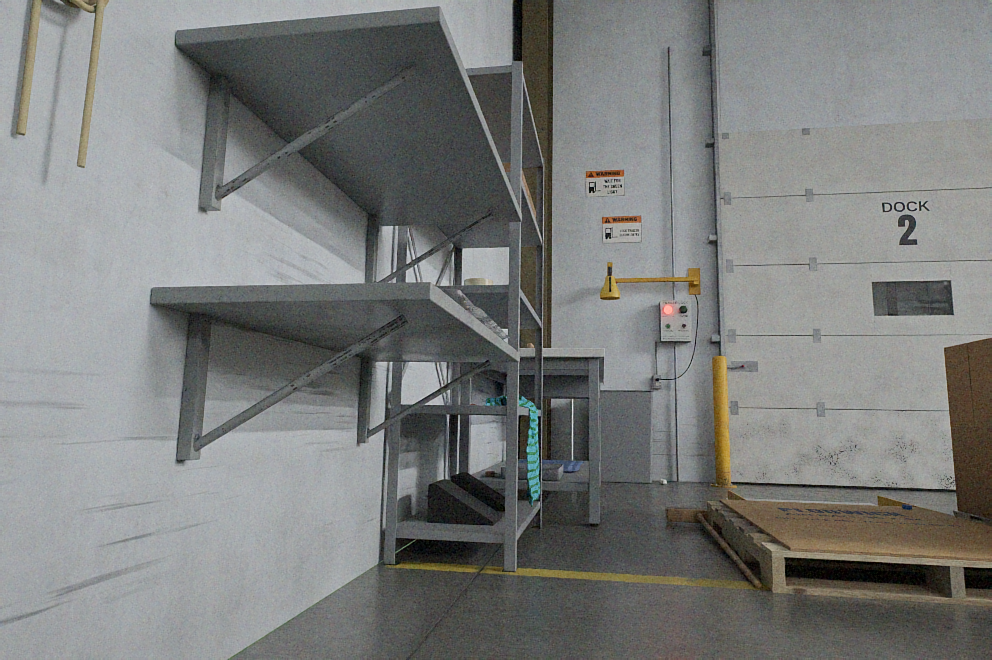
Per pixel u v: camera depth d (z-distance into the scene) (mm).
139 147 1061
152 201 1091
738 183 5584
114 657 1002
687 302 5469
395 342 1577
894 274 5263
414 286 1005
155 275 1097
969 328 5111
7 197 826
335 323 1271
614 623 1584
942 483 4985
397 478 2198
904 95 5532
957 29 5537
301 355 1625
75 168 932
